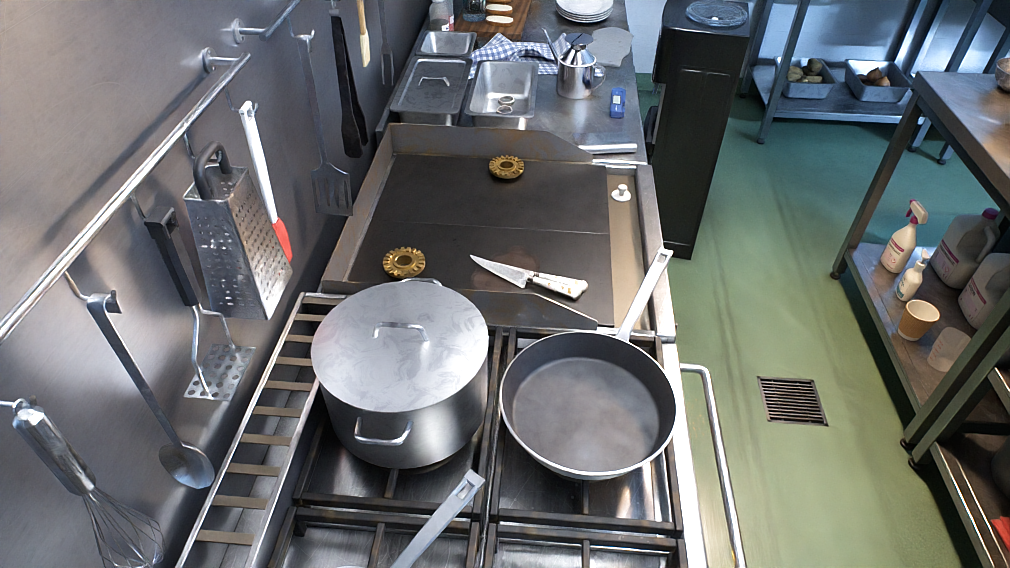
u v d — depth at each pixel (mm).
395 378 934
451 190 1574
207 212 785
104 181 694
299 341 1141
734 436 2136
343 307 1041
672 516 960
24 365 601
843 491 1995
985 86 2061
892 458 2082
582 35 1866
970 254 2354
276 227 987
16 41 569
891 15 3545
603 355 1158
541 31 2291
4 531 591
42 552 639
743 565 934
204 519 899
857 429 2162
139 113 745
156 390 814
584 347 1159
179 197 837
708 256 2804
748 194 3147
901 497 1983
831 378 2319
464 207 1524
